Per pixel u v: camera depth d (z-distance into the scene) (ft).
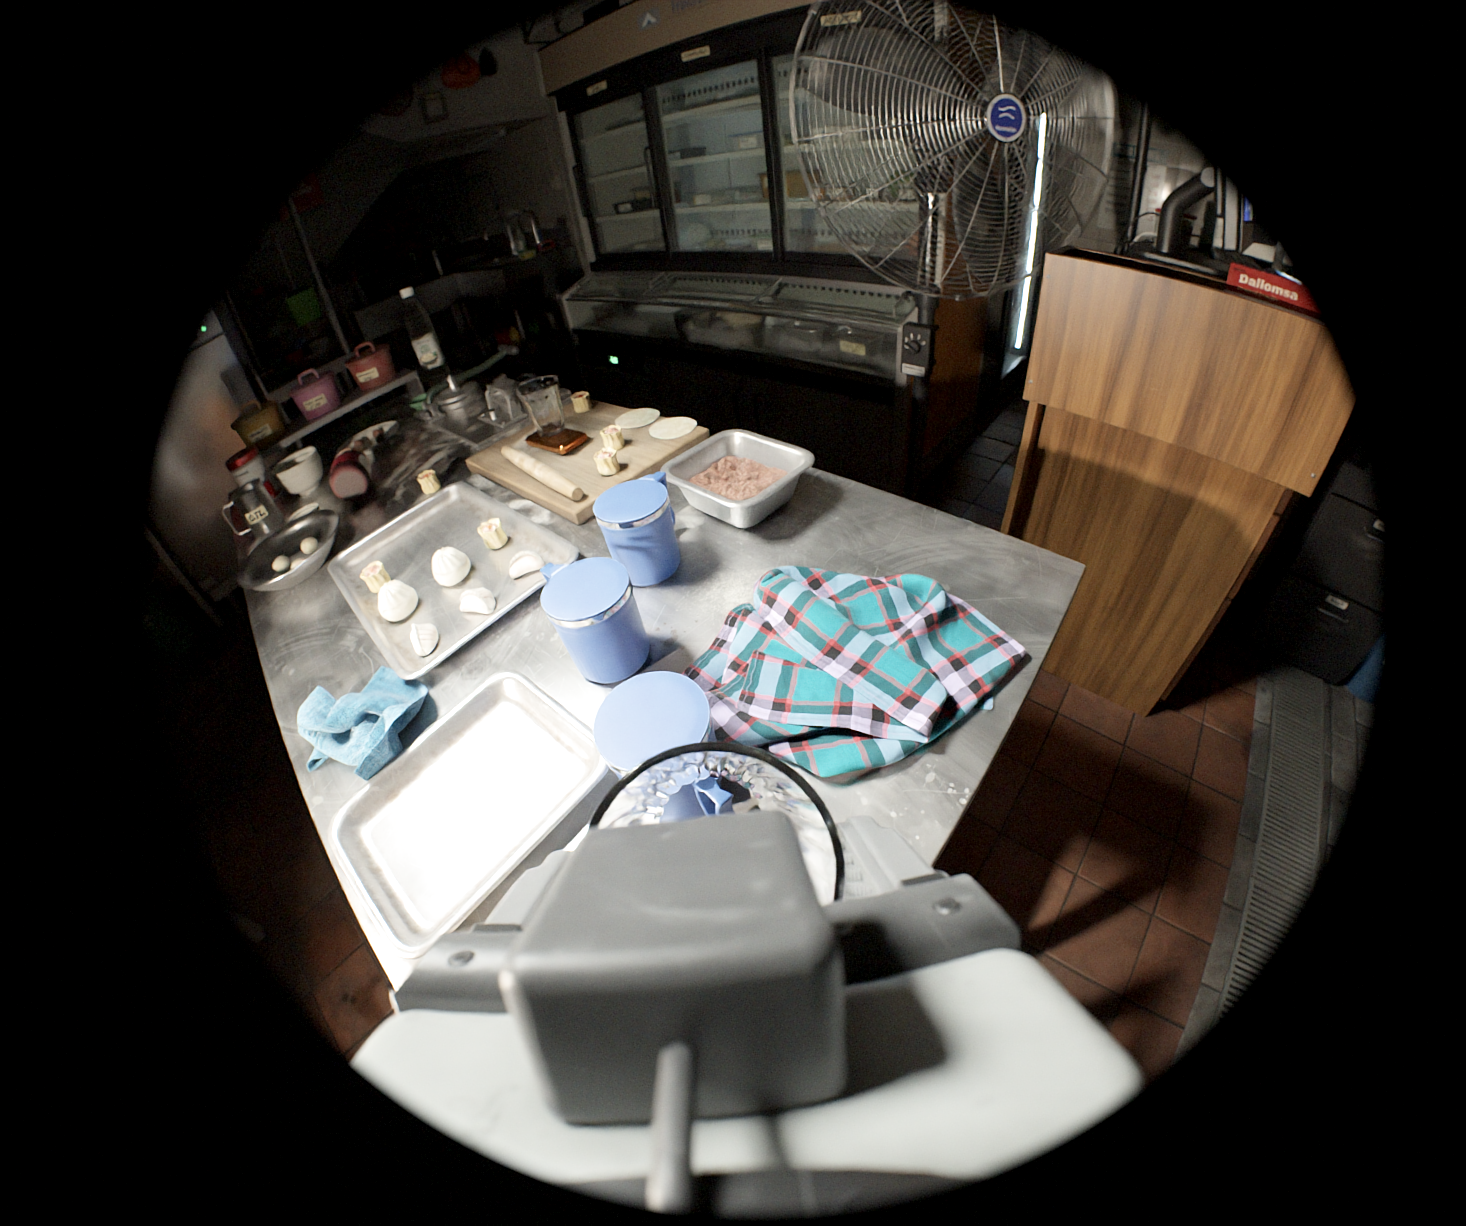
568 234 10.754
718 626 1.886
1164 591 3.568
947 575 1.975
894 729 1.473
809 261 6.035
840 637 1.681
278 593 2.327
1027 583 1.905
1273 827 3.310
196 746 4.820
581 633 1.536
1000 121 2.522
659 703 1.247
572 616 1.498
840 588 1.925
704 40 4.650
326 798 1.445
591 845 0.215
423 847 1.325
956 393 6.667
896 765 1.432
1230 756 3.862
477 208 12.406
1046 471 3.721
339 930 3.400
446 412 3.829
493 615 1.927
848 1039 0.164
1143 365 2.513
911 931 0.233
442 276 11.256
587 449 2.859
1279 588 4.084
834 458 6.634
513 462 2.758
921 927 0.235
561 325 13.266
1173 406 2.521
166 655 5.917
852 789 1.394
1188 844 3.408
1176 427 2.573
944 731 1.494
